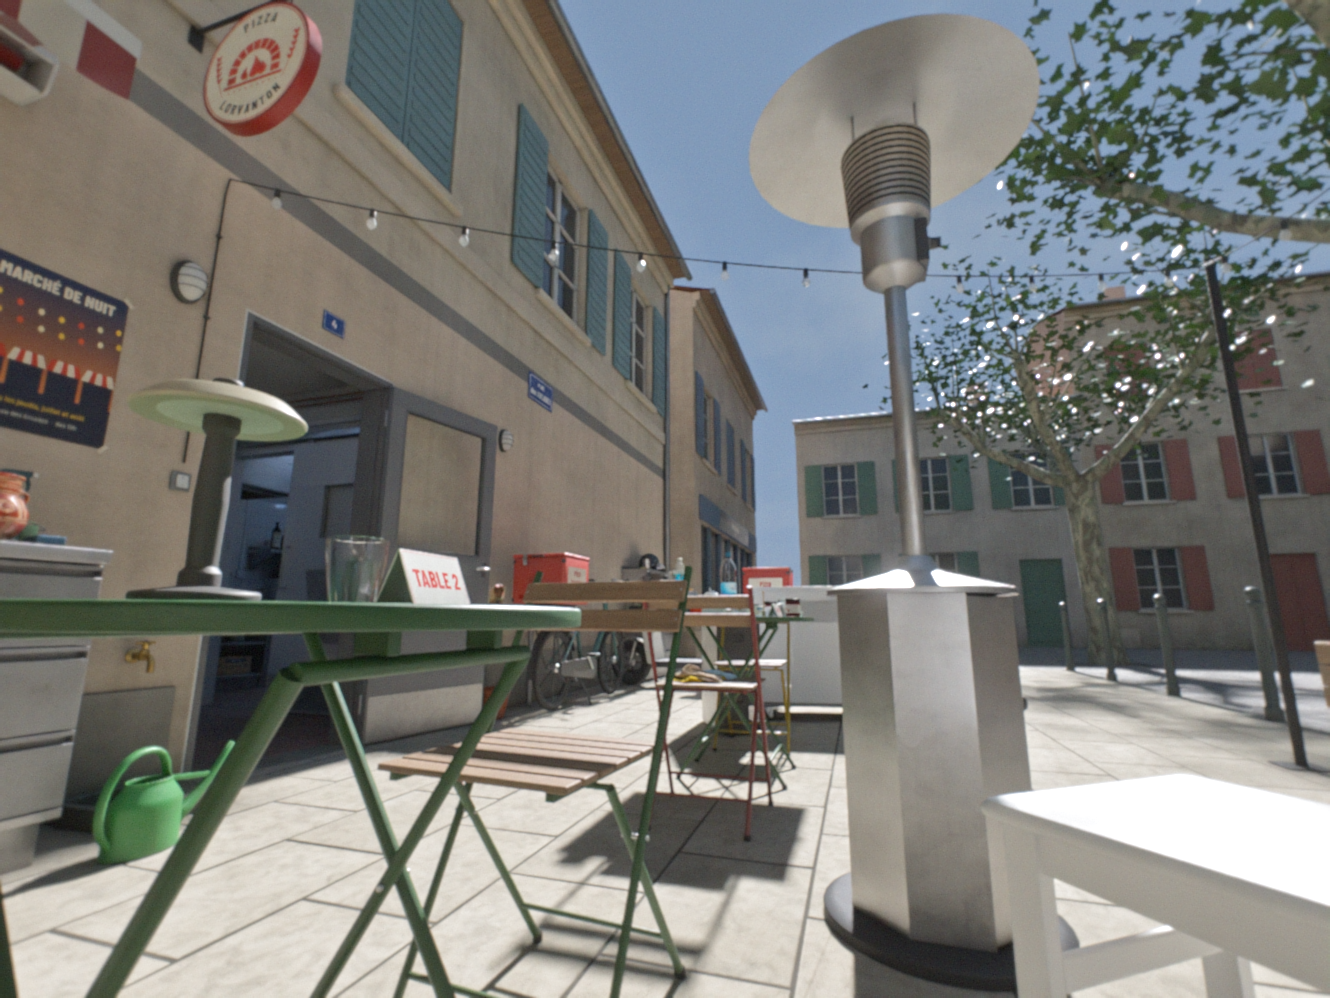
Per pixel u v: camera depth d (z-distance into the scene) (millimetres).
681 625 1262
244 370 2869
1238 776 2785
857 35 1490
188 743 2541
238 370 2841
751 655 2714
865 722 1435
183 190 2646
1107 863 705
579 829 2055
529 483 5348
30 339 2119
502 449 4919
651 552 8436
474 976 1210
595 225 6998
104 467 2310
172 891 439
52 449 2162
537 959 1271
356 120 3634
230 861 1782
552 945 1326
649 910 1490
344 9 3591
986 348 10349
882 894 1348
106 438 2321
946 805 1300
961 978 1180
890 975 1220
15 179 2105
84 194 2296
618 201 7734
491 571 4717
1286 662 3029
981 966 1190
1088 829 716
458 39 4722
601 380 6961
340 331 3423
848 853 1854
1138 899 672
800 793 2492
